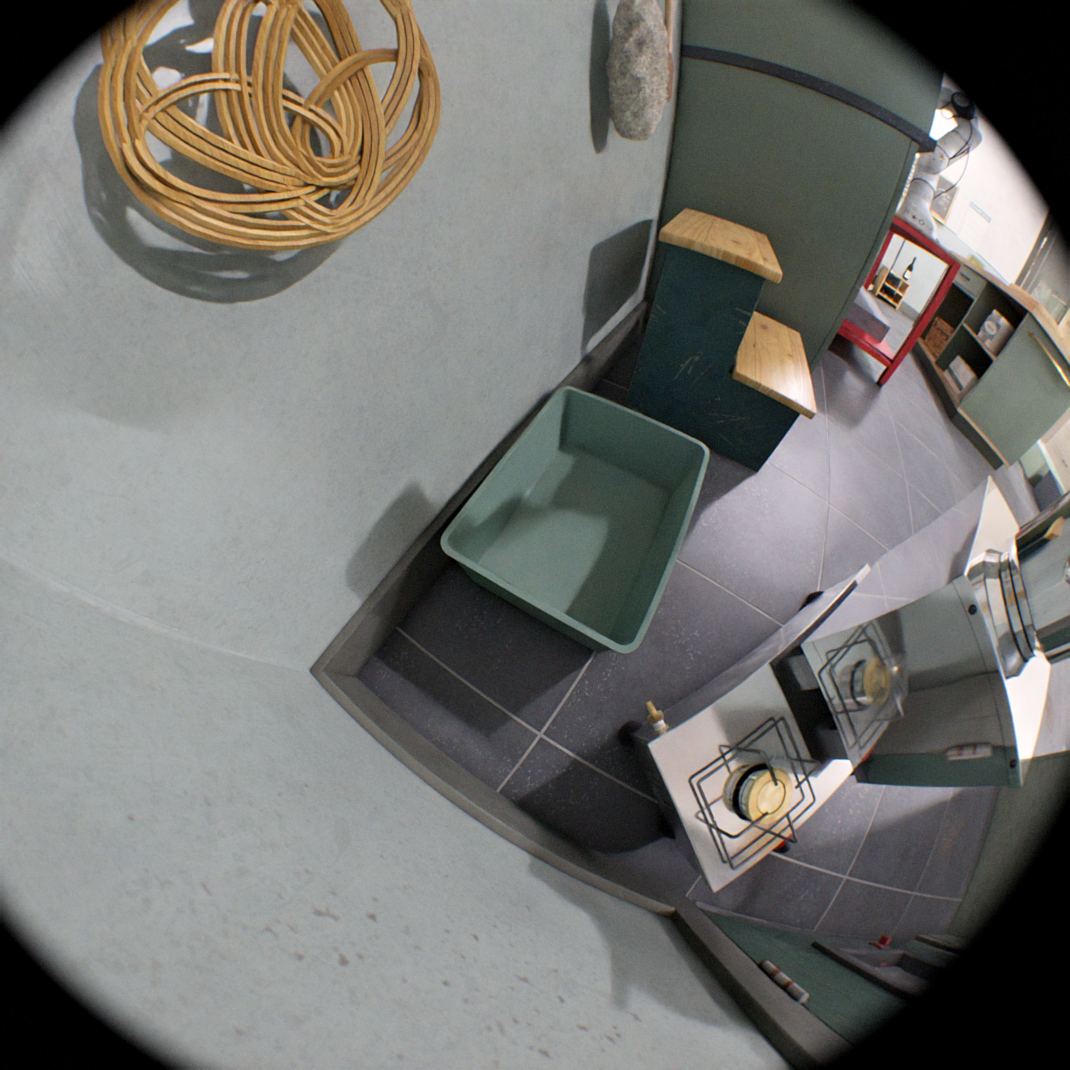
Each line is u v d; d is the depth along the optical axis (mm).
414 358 327
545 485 695
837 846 264
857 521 594
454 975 84
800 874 260
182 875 57
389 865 165
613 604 567
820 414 780
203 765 131
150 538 174
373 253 216
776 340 586
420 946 99
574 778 437
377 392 311
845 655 248
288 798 167
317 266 187
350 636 458
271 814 140
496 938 130
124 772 76
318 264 186
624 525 639
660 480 661
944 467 649
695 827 266
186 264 113
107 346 98
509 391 529
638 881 295
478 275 326
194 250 112
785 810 230
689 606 555
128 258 81
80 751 60
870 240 316
